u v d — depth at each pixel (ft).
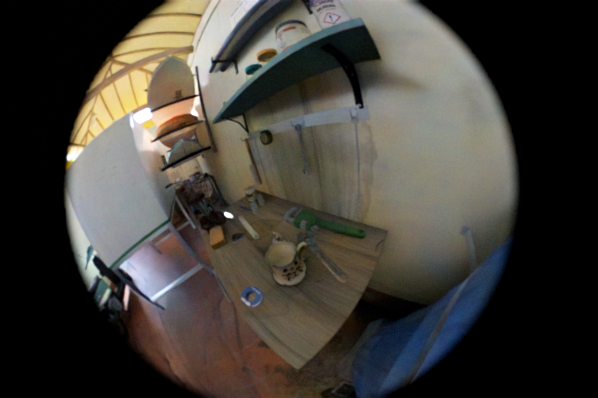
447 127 0.371
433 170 0.588
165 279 3.074
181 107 2.941
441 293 0.583
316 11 0.245
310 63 0.625
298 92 1.080
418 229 0.835
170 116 3.005
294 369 0.849
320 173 1.436
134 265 3.283
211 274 3.602
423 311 0.384
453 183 0.467
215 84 2.036
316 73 0.822
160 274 3.261
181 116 1.915
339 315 0.550
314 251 1.071
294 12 0.436
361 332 1.395
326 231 1.293
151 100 1.489
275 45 0.845
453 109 0.265
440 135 0.445
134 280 2.281
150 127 5.440
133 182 1.562
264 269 1.026
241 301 0.746
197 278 3.394
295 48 0.436
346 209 1.410
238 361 0.950
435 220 0.672
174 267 3.792
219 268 1.071
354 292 0.668
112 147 0.840
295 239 1.295
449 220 0.549
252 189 2.226
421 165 0.657
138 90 2.700
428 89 0.348
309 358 0.306
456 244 0.483
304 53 0.482
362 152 0.990
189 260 4.240
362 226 1.209
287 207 1.864
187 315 1.913
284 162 1.770
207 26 0.976
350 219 1.432
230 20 0.715
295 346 0.401
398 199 0.916
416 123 0.555
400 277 1.160
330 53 0.470
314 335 0.458
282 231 1.444
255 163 2.347
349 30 0.235
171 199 3.748
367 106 0.751
